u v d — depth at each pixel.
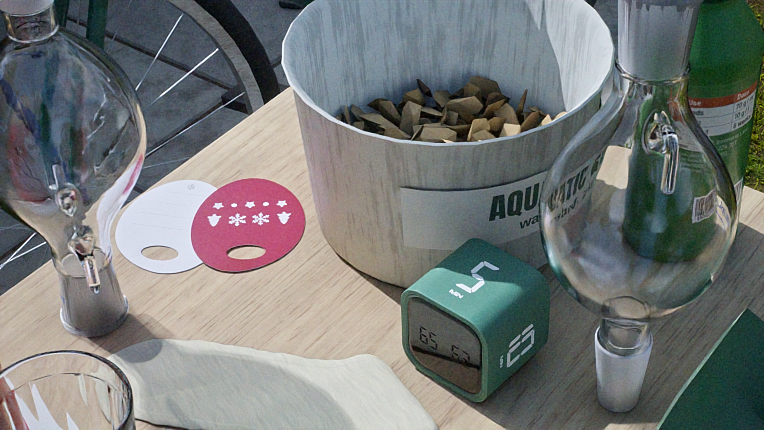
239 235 0.895
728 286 0.848
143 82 2.594
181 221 0.908
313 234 0.896
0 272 2.211
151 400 0.789
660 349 0.810
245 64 1.884
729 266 0.862
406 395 0.781
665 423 0.704
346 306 0.845
